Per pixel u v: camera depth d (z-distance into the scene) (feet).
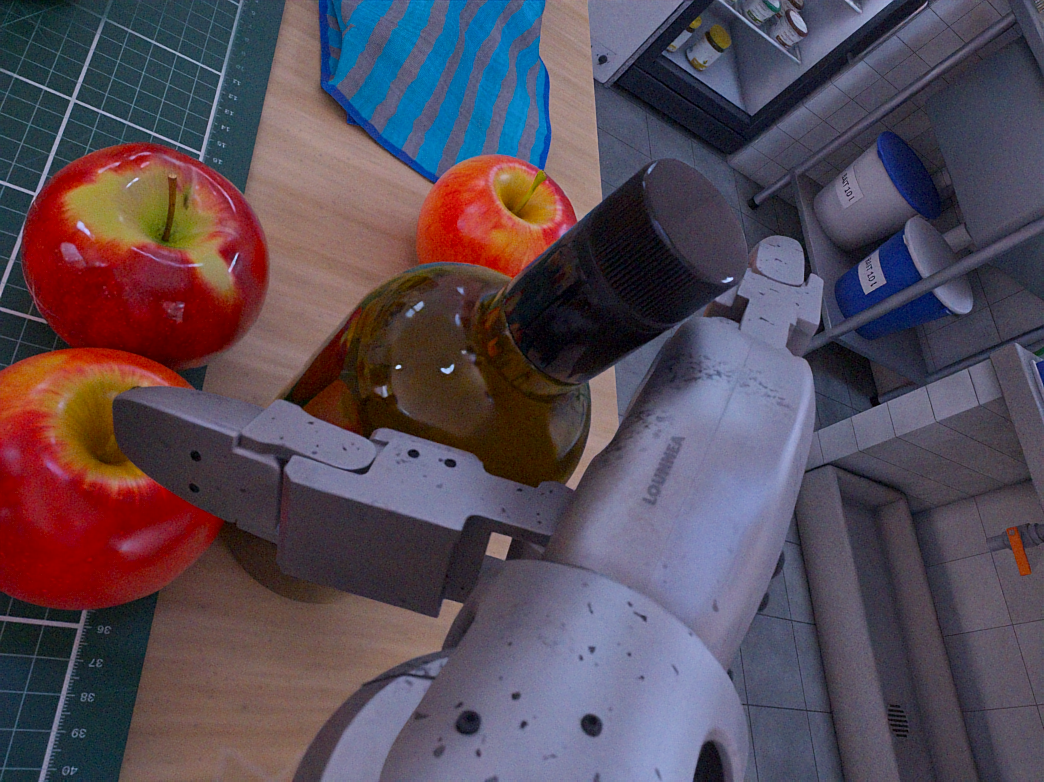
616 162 7.088
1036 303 7.267
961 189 6.392
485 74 1.540
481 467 0.525
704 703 0.363
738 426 0.477
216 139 1.112
